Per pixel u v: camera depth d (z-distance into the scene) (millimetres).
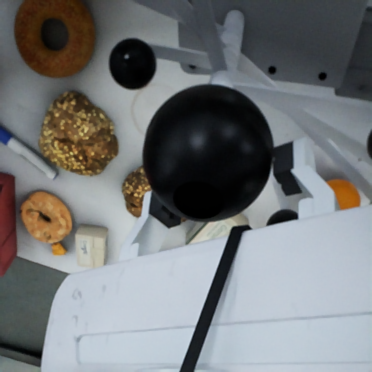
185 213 158
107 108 454
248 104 133
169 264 153
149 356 152
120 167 519
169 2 159
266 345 121
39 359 2099
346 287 106
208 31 152
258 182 145
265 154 139
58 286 1740
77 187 548
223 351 131
